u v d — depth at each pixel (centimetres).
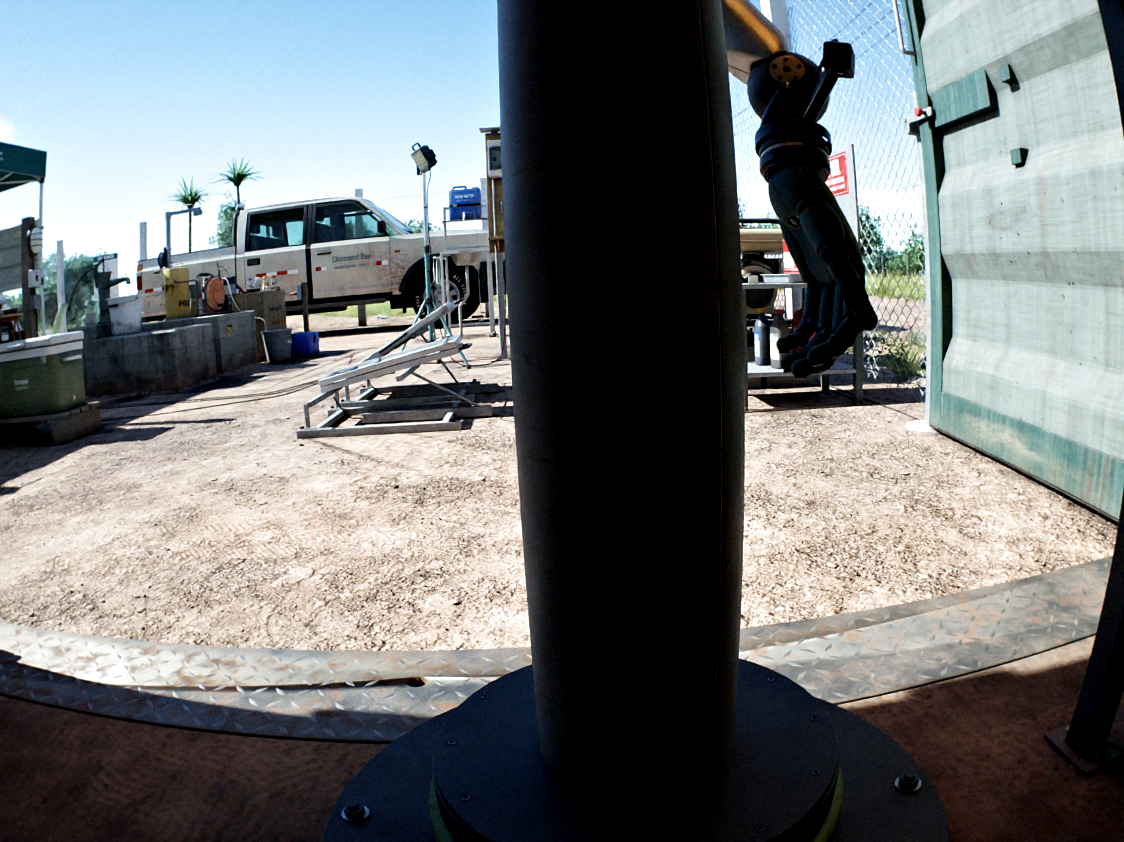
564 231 39.9
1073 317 134.9
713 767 47.3
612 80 37.6
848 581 112.4
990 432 172.9
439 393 335.5
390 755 64.6
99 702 74.7
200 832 54.5
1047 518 128.4
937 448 193.6
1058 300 140.7
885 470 175.2
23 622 94.8
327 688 85.5
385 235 877.8
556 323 41.2
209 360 466.2
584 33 37.3
